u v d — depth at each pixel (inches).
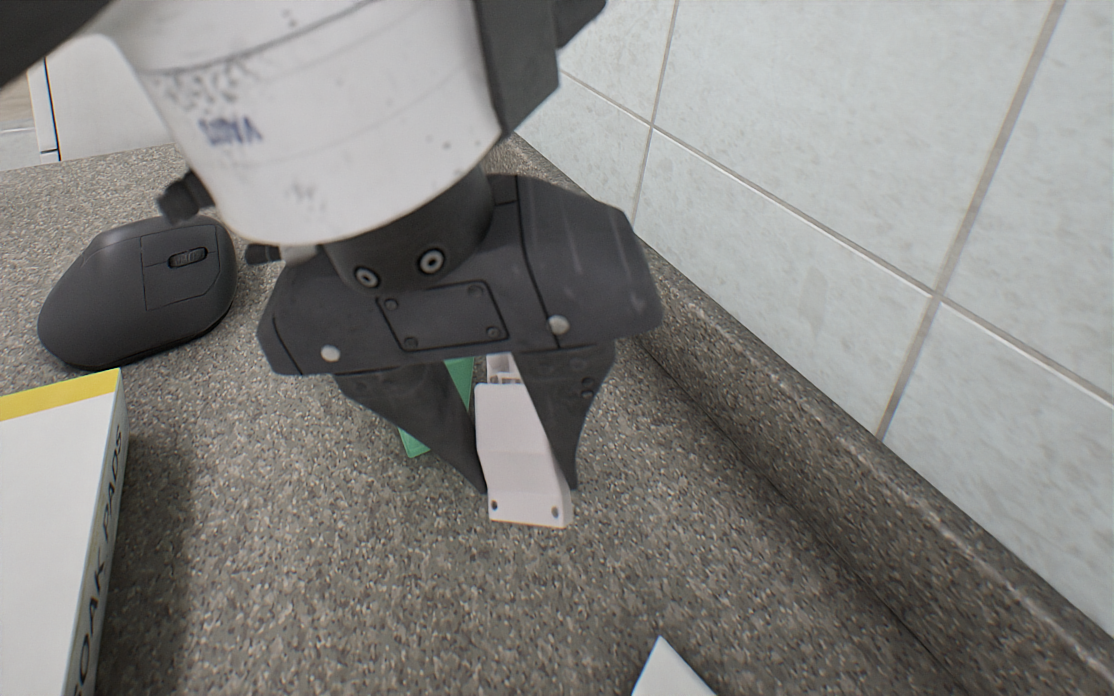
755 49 11.44
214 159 4.33
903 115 9.18
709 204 12.72
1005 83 8.02
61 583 7.65
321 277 6.21
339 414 12.00
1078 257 7.49
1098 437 7.44
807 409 10.32
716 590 9.45
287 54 3.80
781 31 10.93
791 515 10.59
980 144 8.32
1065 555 7.81
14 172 19.69
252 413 11.93
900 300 9.41
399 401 7.07
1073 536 7.72
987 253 8.34
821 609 9.28
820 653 8.76
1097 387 7.43
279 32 3.75
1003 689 8.00
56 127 24.49
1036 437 7.99
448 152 4.43
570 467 7.46
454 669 8.38
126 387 12.33
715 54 12.30
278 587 9.19
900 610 9.13
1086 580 7.64
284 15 3.74
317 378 12.78
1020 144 7.93
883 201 9.53
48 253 16.06
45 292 14.72
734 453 11.65
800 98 10.68
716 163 12.52
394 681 8.23
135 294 12.98
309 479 10.76
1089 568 7.60
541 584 9.40
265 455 11.13
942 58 8.66
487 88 4.76
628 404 12.56
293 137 4.03
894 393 9.62
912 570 8.93
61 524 8.29
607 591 9.36
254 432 11.55
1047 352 7.83
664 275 13.37
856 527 9.67
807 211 10.72
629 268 5.80
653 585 9.47
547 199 6.36
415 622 8.86
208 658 8.35
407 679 8.25
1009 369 8.21
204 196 4.83
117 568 9.31
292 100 3.92
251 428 11.62
